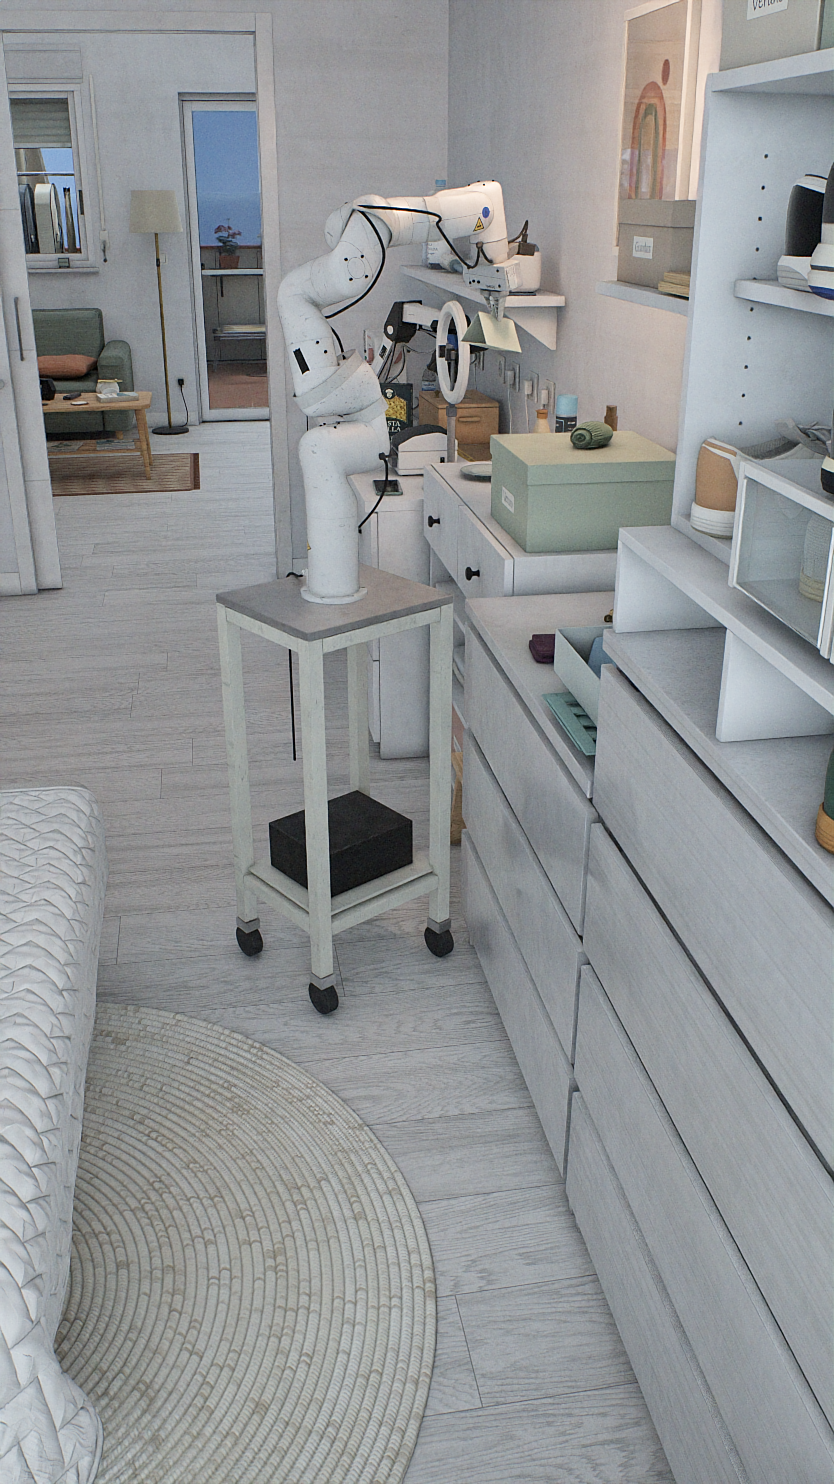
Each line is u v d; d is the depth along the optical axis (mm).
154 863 2977
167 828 3140
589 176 2969
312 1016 2429
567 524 2384
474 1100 2204
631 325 2760
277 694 3970
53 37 7394
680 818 1310
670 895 1355
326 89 4403
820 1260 1044
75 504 6357
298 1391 1650
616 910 1552
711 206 1320
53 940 1862
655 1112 1453
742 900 1163
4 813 2233
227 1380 1667
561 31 3097
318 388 2129
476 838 2408
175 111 7679
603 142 2850
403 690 3447
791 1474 1126
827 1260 1031
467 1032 2384
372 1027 2397
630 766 1461
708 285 1354
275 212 4533
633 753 1447
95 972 2060
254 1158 2062
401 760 3516
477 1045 2347
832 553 987
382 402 2208
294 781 3390
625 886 1510
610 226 2848
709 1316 1316
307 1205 1965
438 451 3476
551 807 1832
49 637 4471
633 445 2502
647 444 2512
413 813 3219
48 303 8004
